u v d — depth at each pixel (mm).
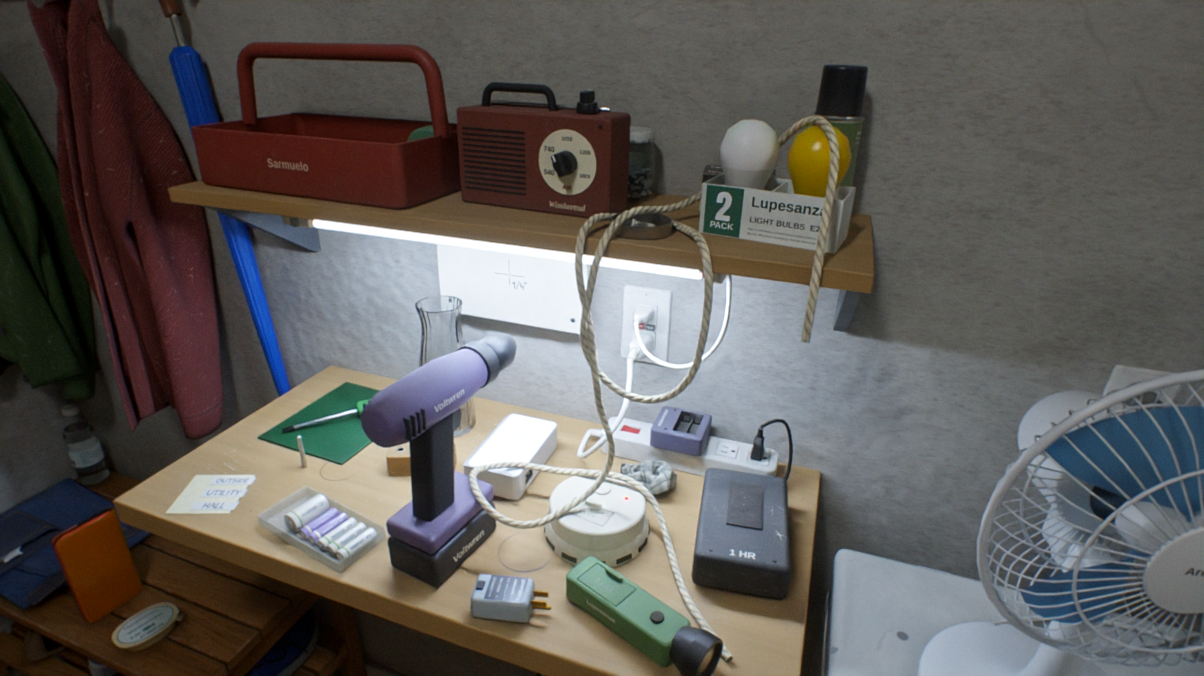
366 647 1522
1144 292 711
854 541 960
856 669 670
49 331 1281
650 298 919
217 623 1185
